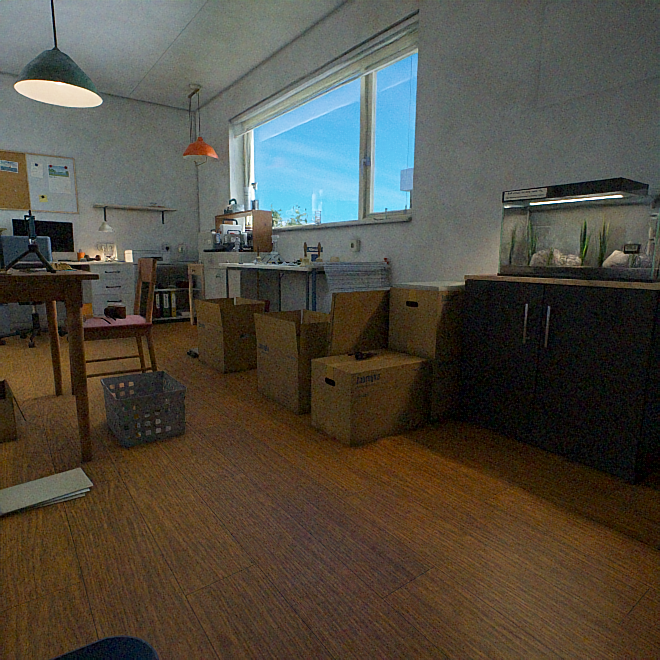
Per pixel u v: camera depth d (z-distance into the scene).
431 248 2.750
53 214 4.862
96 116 4.976
